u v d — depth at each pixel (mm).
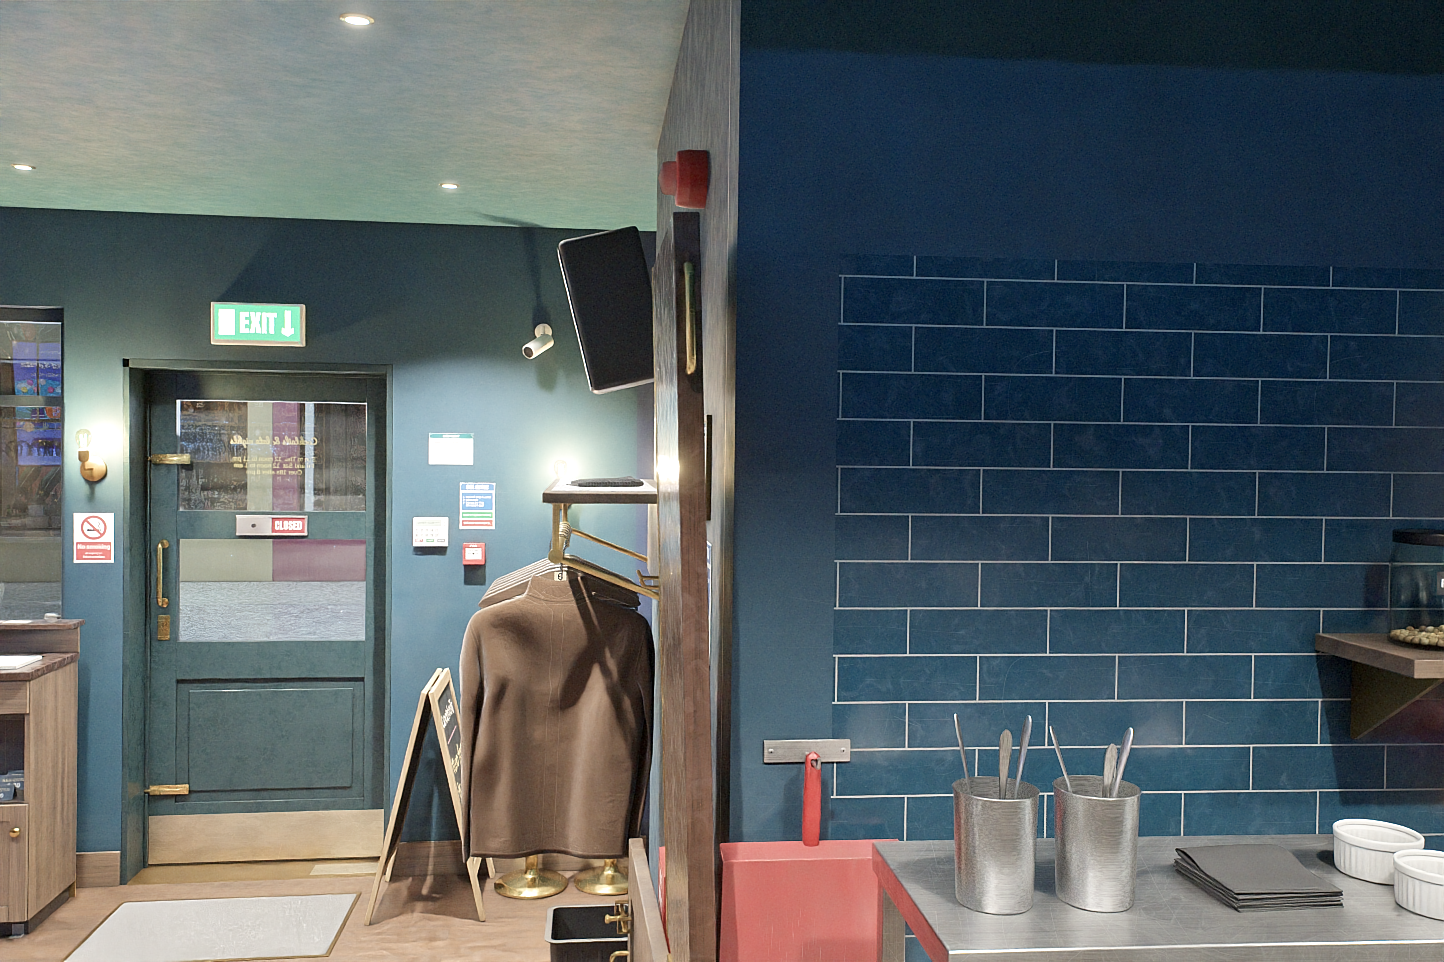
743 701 1662
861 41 1653
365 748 5331
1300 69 1723
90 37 2807
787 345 1654
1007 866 1250
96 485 4987
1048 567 1704
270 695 5285
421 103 3288
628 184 4270
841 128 1653
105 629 5007
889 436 1674
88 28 2746
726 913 1599
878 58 1656
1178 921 1249
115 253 4969
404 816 5084
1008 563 1698
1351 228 1739
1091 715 1718
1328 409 1743
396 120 3467
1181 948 1190
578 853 3111
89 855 5010
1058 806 1293
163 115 3469
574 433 5195
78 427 4973
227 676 5258
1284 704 1749
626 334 2380
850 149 1656
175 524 5215
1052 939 1197
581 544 5212
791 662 1668
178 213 4986
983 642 1697
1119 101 1696
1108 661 1718
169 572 5218
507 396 5159
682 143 2684
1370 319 1746
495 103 3274
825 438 1664
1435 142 1749
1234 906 1282
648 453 5233
